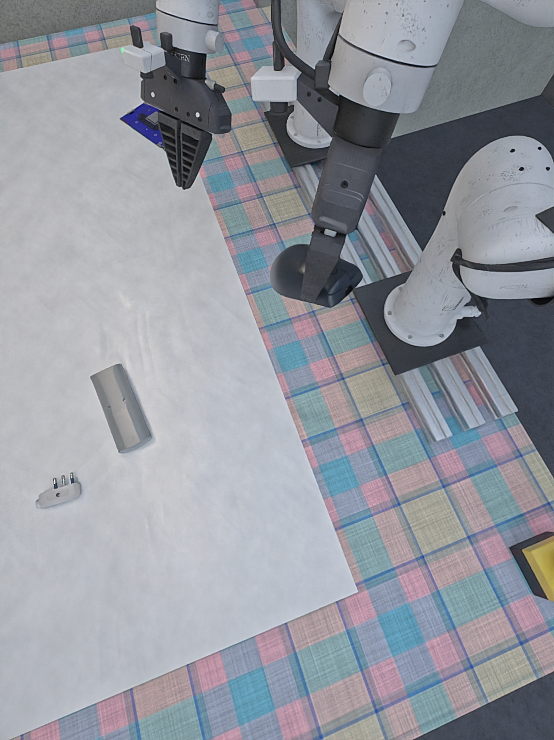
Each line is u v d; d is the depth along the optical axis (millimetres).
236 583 543
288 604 534
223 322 695
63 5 1130
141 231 771
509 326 1651
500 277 362
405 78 253
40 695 496
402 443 616
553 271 345
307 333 688
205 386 651
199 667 508
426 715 489
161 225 776
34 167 835
